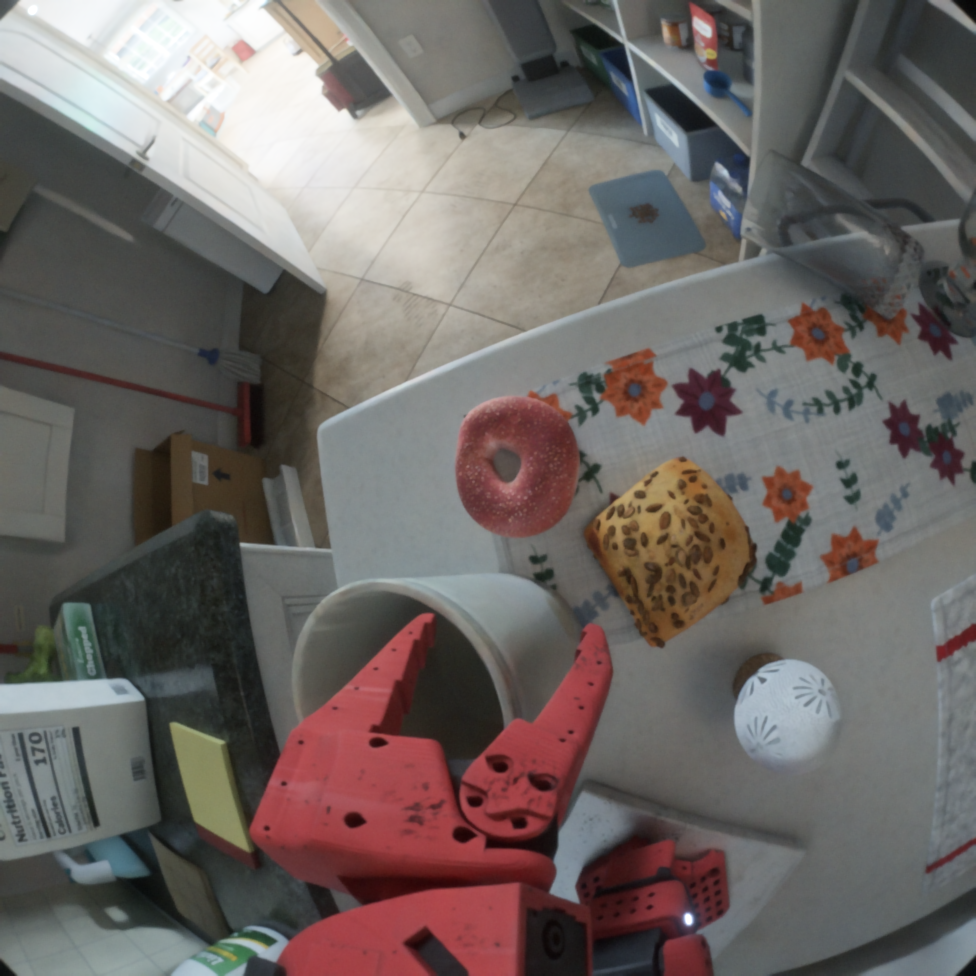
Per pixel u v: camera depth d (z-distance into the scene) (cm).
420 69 132.2
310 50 201.3
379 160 170.0
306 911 26.1
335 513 36.1
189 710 33.1
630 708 25.4
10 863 27.3
